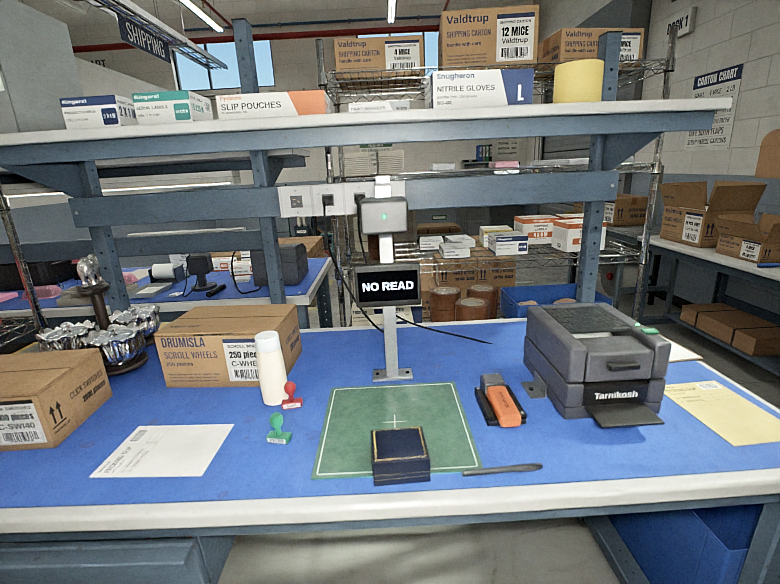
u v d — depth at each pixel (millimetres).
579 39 1399
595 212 1249
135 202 1184
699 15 3272
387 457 650
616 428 769
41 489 680
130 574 658
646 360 756
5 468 735
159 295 1716
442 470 683
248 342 951
